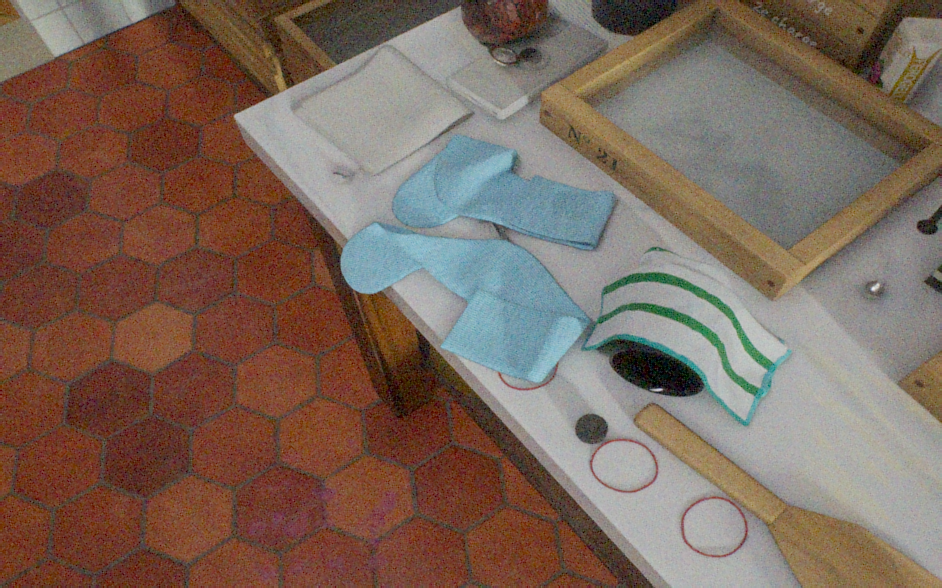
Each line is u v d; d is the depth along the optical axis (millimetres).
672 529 656
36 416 1660
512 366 720
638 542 652
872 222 767
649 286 686
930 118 855
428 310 755
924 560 641
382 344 1310
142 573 1509
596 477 676
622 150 779
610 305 732
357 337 1371
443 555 1515
